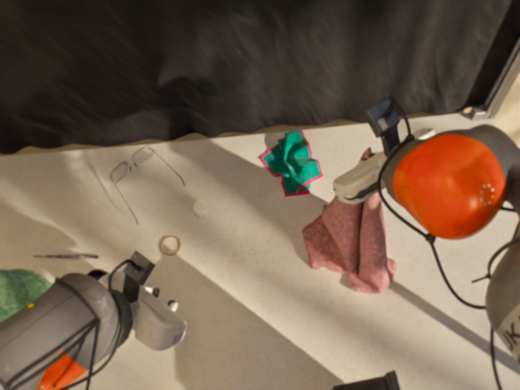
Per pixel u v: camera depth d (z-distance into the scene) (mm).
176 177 1399
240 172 1404
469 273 1263
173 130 1426
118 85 1284
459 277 1258
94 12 1115
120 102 1329
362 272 1210
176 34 1179
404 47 1285
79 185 1391
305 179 1353
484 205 685
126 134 1424
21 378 699
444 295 1238
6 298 1194
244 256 1289
